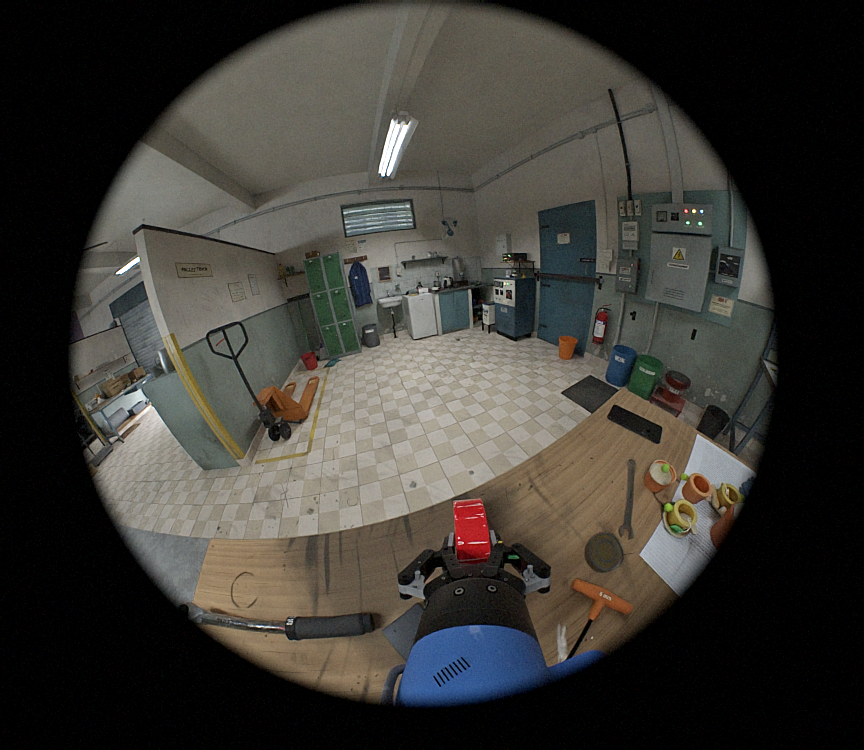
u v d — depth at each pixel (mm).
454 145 2159
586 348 2201
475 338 3420
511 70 701
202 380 1004
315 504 1015
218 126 647
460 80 906
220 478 1076
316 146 1644
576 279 2041
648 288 1163
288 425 1661
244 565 157
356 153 2066
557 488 275
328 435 1649
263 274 2309
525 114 1303
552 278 2472
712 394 710
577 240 1881
